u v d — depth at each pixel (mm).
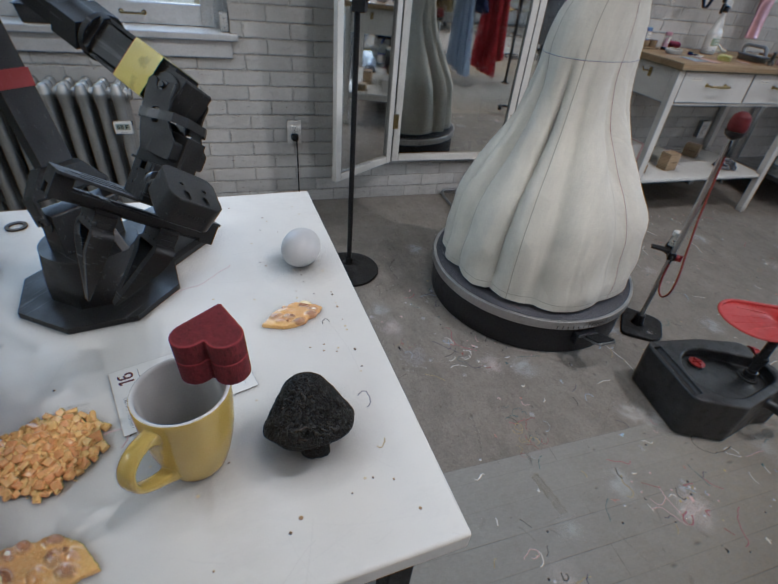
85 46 437
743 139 3306
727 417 1441
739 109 3224
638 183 1651
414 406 1519
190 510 448
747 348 1648
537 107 1560
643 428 1532
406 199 2783
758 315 1443
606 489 1339
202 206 381
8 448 467
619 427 1526
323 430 460
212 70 2138
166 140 417
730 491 1371
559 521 1248
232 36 2054
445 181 2857
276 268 788
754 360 1536
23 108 565
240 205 958
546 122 1544
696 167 2951
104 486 460
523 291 1696
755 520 1303
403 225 2515
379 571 427
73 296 638
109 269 637
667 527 1263
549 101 1522
